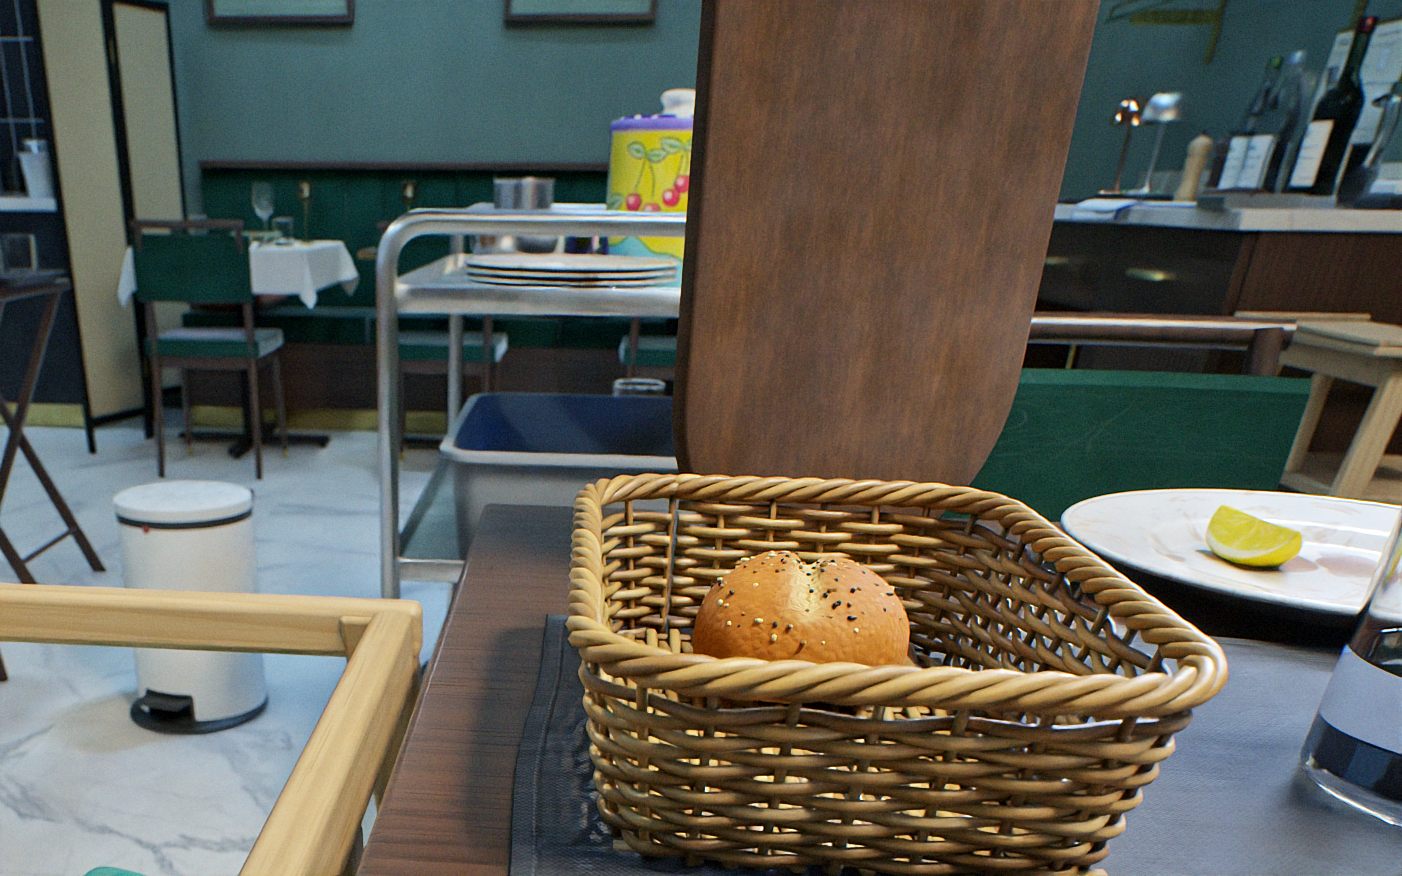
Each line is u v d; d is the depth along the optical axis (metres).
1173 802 0.418
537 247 1.661
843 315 0.608
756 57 0.533
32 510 3.952
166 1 5.009
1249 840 0.393
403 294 1.377
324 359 5.145
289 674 2.632
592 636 0.341
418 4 4.919
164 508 2.156
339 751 0.465
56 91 4.238
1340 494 1.750
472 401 1.861
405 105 5.102
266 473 4.498
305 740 2.317
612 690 0.345
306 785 0.437
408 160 5.204
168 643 0.648
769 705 0.478
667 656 0.324
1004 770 0.333
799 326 0.603
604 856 0.379
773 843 0.355
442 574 1.538
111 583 3.228
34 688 2.546
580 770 0.435
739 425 0.618
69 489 4.233
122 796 2.096
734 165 0.553
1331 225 1.977
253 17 4.979
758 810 0.349
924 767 0.332
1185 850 0.387
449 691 0.507
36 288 2.805
